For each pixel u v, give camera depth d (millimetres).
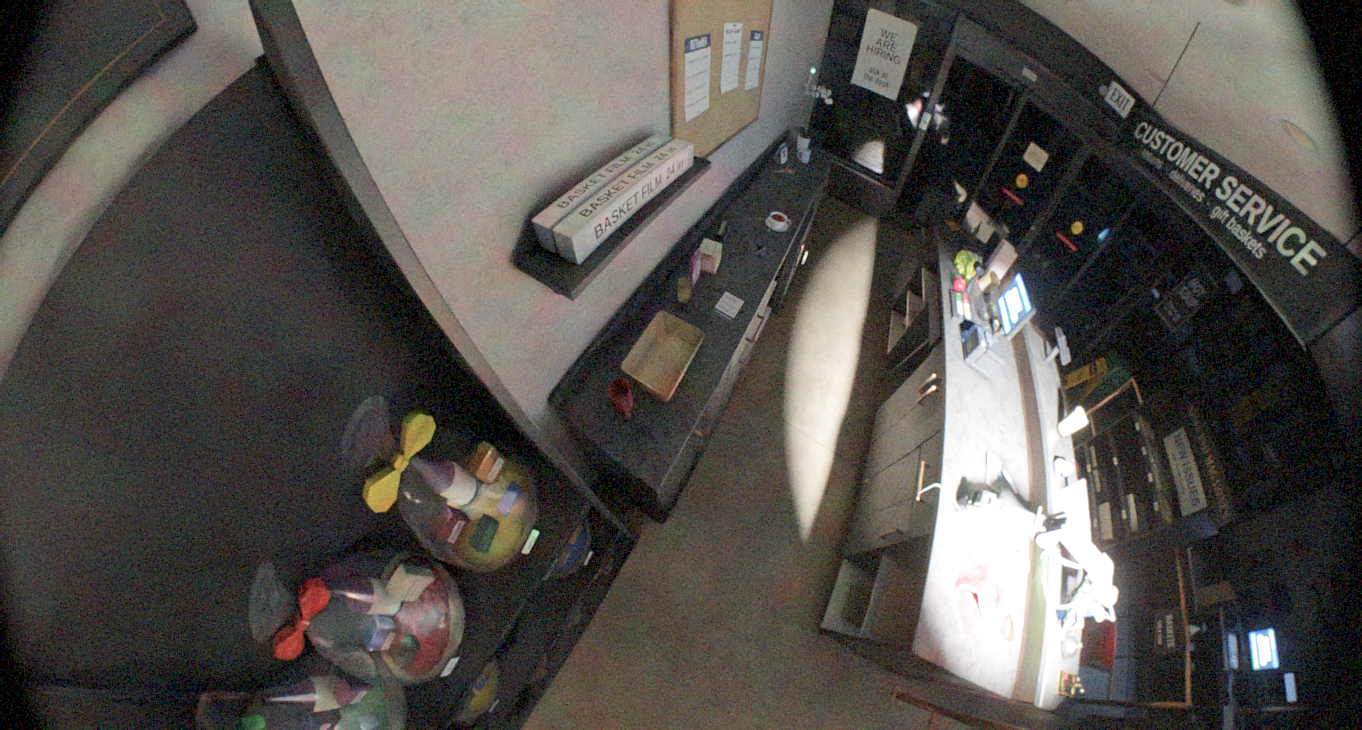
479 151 488
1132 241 2682
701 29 829
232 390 188
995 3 1057
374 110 285
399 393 487
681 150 831
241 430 207
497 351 763
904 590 1039
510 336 786
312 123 83
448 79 363
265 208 179
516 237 670
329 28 165
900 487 1228
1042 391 897
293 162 192
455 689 467
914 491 1095
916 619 707
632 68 710
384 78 273
